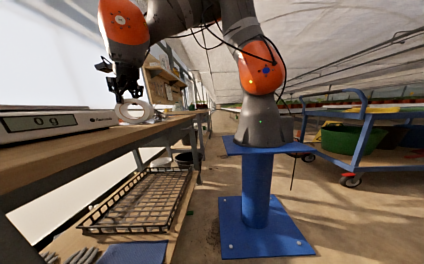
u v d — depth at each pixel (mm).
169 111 1553
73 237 584
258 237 695
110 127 380
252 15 435
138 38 394
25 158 134
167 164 1382
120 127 370
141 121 484
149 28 464
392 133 1187
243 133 561
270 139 521
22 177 120
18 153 153
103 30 368
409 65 5594
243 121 563
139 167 1167
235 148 534
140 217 679
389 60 4798
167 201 784
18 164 119
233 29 446
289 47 3348
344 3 1941
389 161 1018
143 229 609
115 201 793
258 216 710
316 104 3256
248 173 640
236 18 431
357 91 795
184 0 388
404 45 3528
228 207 913
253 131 532
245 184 681
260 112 512
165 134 520
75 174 193
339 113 1010
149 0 398
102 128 341
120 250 520
